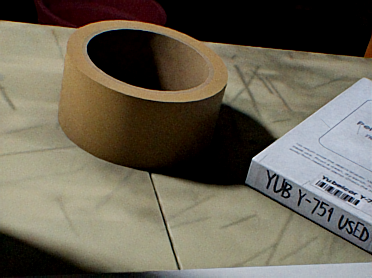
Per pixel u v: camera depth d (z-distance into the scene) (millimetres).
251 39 2804
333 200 504
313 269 462
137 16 2287
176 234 478
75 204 479
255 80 646
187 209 499
